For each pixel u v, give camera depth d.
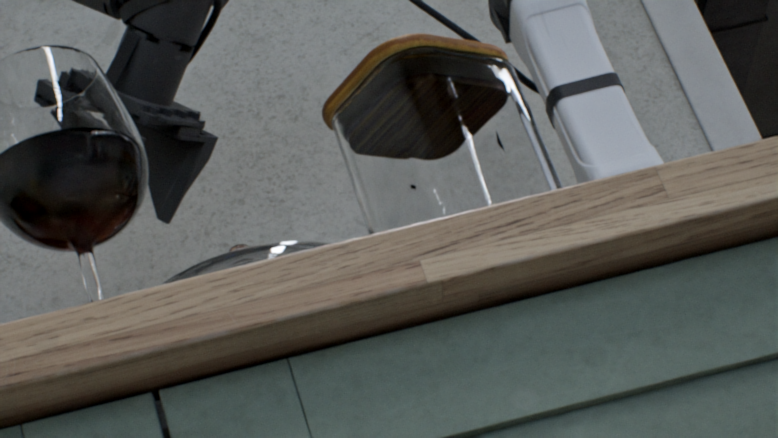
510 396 0.929
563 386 0.931
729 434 0.922
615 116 1.323
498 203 0.945
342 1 1.792
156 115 1.401
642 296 0.957
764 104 6.280
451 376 0.937
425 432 0.921
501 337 0.947
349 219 1.660
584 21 1.366
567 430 0.927
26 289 1.634
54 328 0.915
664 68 1.735
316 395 0.934
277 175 1.688
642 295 0.957
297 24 1.779
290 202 1.672
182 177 1.467
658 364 0.936
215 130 1.717
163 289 0.925
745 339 0.941
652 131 1.697
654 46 1.749
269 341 0.932
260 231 1.657
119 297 0.923
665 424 0.926
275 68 1.752
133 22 1.412
